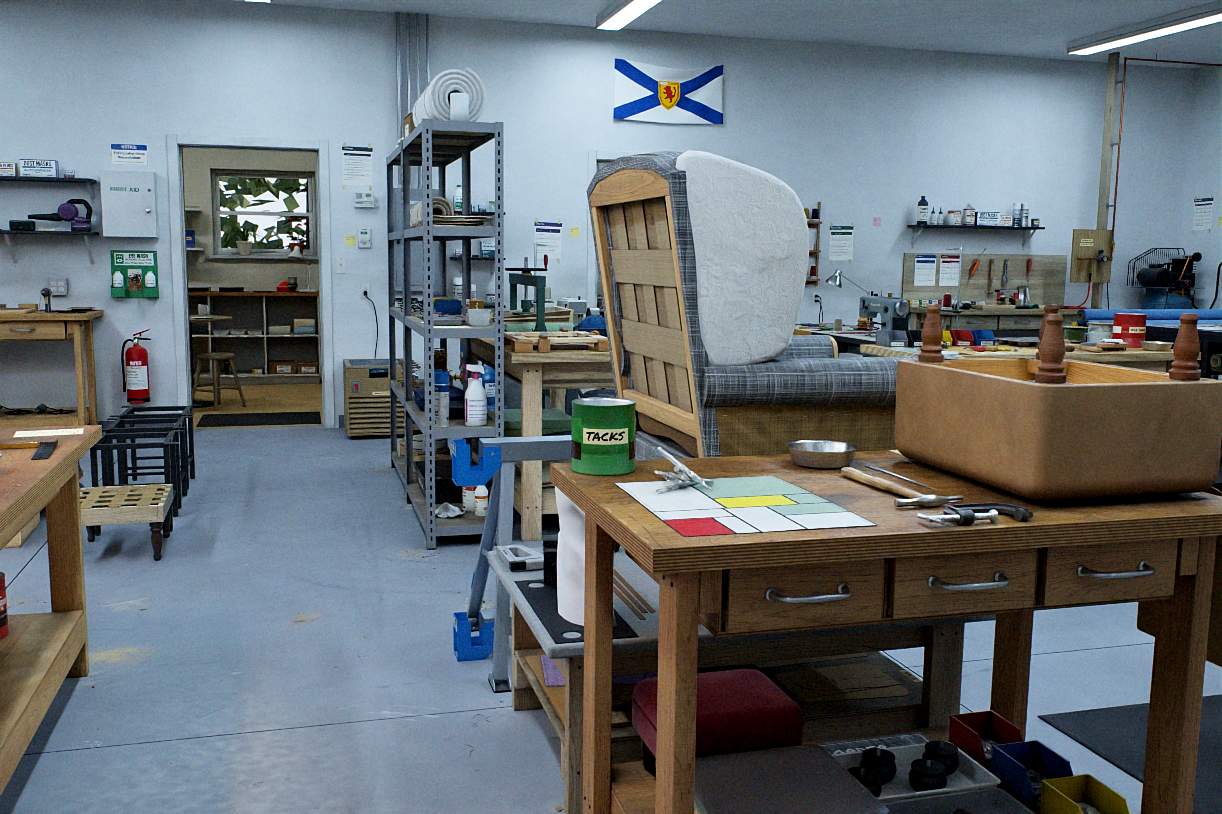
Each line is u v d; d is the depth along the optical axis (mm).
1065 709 3221
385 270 8162
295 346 11318
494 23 8137
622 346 3073
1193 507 1966
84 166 7530
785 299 2469
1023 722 2541
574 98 8370
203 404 9314
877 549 1743
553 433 6179
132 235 7531
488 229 4757
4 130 7371
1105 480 1953
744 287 2441
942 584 1823
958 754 2367
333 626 3859
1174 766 2062
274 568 4557
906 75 9082
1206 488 2028
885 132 9099
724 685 2275
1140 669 3545
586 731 2313
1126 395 1940
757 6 7598
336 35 7853
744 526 1783
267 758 2846
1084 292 9825
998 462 2019
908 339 5546
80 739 2943
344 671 3445
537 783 2730
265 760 2835
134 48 7516
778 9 7681
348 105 7938
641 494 2013
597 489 2056
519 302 8465
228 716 3101
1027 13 7710
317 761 2833
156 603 4086
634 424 2217
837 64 8906
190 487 6100
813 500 1978
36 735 2964
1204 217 9748
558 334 5392
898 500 1921
